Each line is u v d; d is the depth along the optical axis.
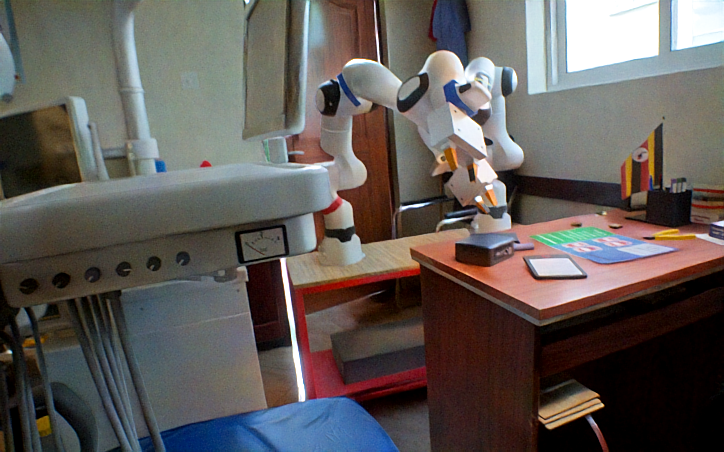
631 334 0.945
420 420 1.645
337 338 1.847
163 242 0.443
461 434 1.214
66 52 2.028
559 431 1.133
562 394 0.965
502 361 0.962
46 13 1.966
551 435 1.168
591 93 1.721
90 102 2.107
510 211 2.355
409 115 1.050
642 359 1.320
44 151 1.038
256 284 2.214
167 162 2.284
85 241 0.395
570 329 0.959
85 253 0.416
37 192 0.619
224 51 2.274
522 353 0.887
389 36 2.661
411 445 1.513
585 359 0.907
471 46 2.429
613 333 0.923
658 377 1.273
